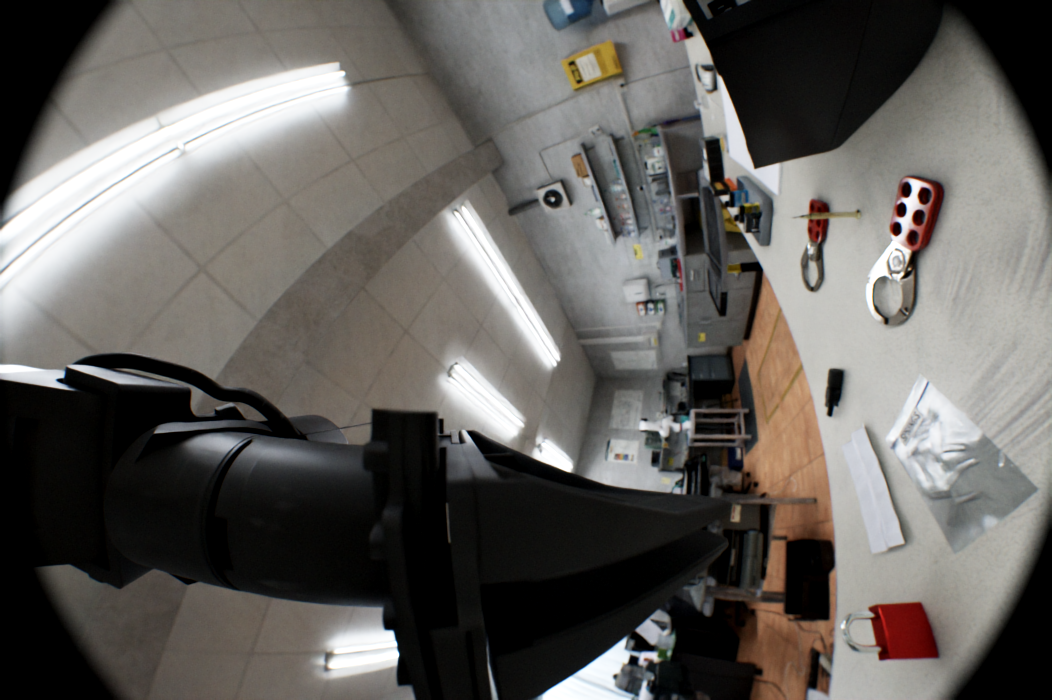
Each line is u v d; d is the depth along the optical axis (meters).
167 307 0.528
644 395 4.773
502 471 0.063
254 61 0.575
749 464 2.377
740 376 3.078
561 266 3.504
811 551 0.794
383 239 1.369
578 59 1.374
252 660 0.457
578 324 4.369
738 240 1.929
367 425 1.463
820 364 0.235
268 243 0.938
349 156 1.278
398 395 1.690
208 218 0.645
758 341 2.280
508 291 2.784
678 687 0.656
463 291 2.299
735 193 0.421
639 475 3.880
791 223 0.268
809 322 0.261
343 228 1.326
